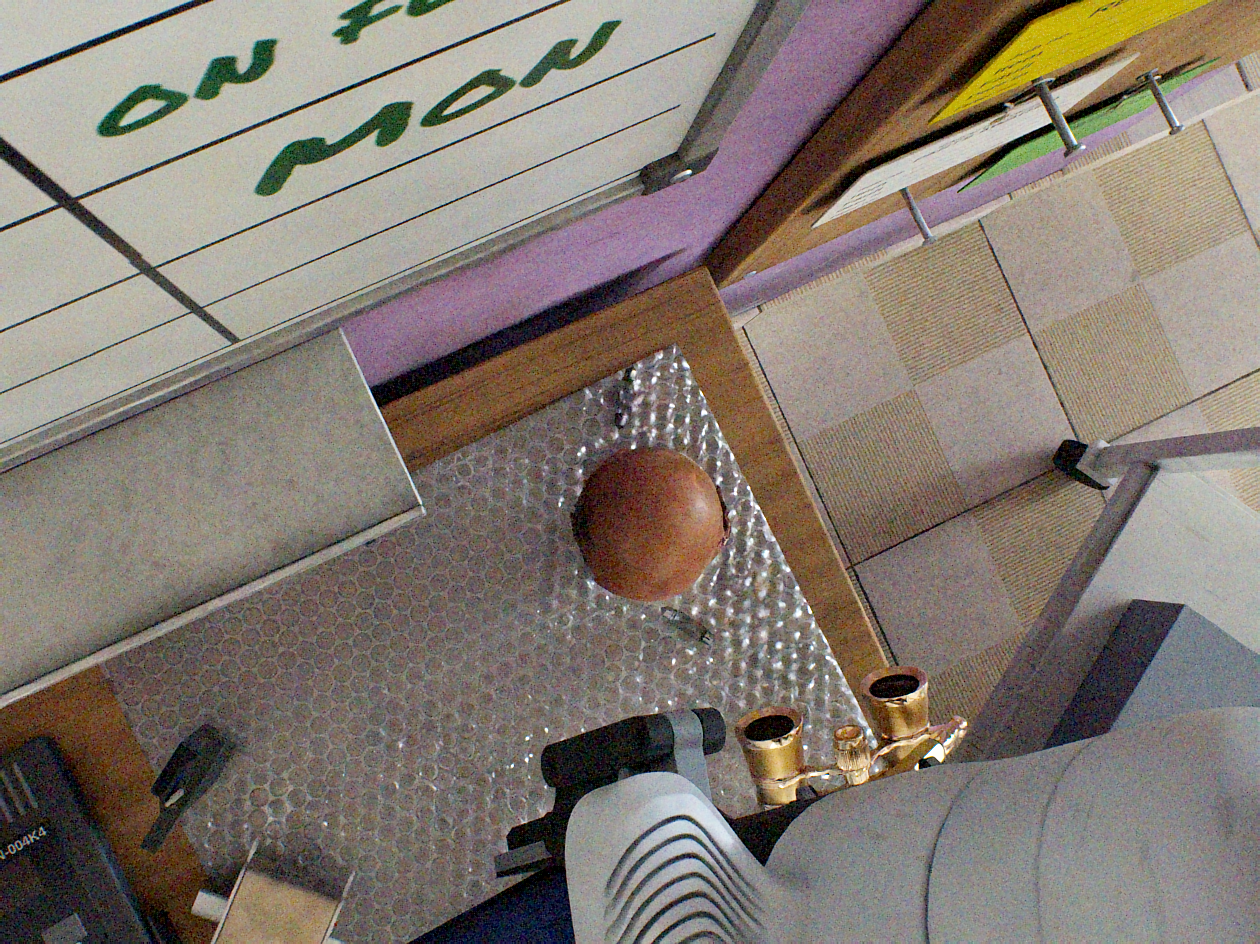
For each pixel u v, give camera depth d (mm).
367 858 691
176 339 345
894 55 453
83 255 248
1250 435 1208
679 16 269
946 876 238
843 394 1556
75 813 652
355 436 403
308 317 390
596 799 259
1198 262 1619
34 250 234
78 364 325
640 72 296
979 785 250
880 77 471
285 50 199
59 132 191
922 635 1558
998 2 378
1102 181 1607
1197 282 1618
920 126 526
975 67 449
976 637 1567
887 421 1562
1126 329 1604
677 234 668
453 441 704
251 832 684
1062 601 1370
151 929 649
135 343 330
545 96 281
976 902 229
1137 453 1406
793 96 469
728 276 777
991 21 387
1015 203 1592
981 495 1574
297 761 688
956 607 1565
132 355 341
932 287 1575
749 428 724
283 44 196
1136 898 204
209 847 681
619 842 249
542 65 260
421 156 283
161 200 238
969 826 240
